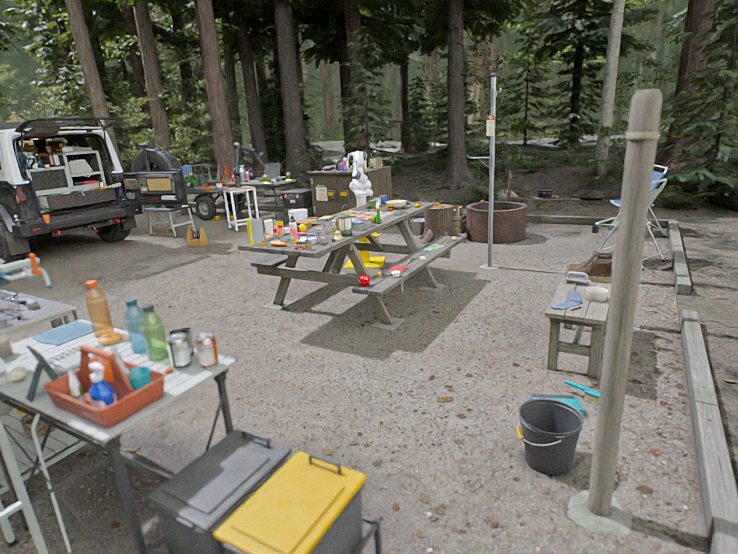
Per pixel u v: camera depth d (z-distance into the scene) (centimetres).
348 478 137.6
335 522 125.0
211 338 159.3
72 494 219.6
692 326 326.5
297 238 359.5
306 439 248.5
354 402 279.5
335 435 250.3
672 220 639.8
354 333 374.2
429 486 211.0
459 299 432.5
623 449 226.6
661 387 275.4
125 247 736.4
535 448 210.7
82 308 470.2
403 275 368.0
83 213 670.4
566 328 358.3
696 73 717.4
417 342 351.9
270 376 315.7
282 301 442.3
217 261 618.2
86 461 242.0
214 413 277.2
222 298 474.8
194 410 281.5
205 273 566.8
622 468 214.0
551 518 189.6
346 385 298.7
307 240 368.1
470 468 220.4
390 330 375.6
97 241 794.5
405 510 198.6
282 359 338.4
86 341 190.6
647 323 359.8
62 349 184.5
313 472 140.9
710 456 203.6
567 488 205.0
